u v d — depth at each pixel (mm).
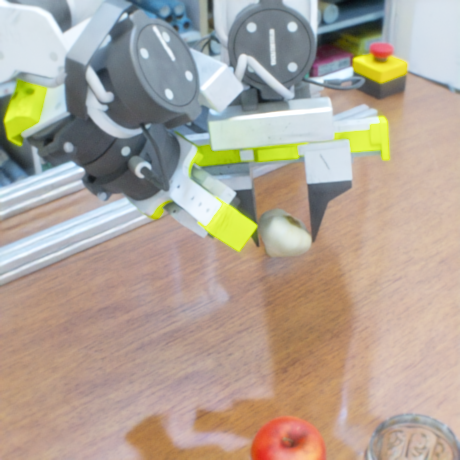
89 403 695
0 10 417
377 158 1066
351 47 2924
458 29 1215
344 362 735
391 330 771
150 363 739
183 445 653
